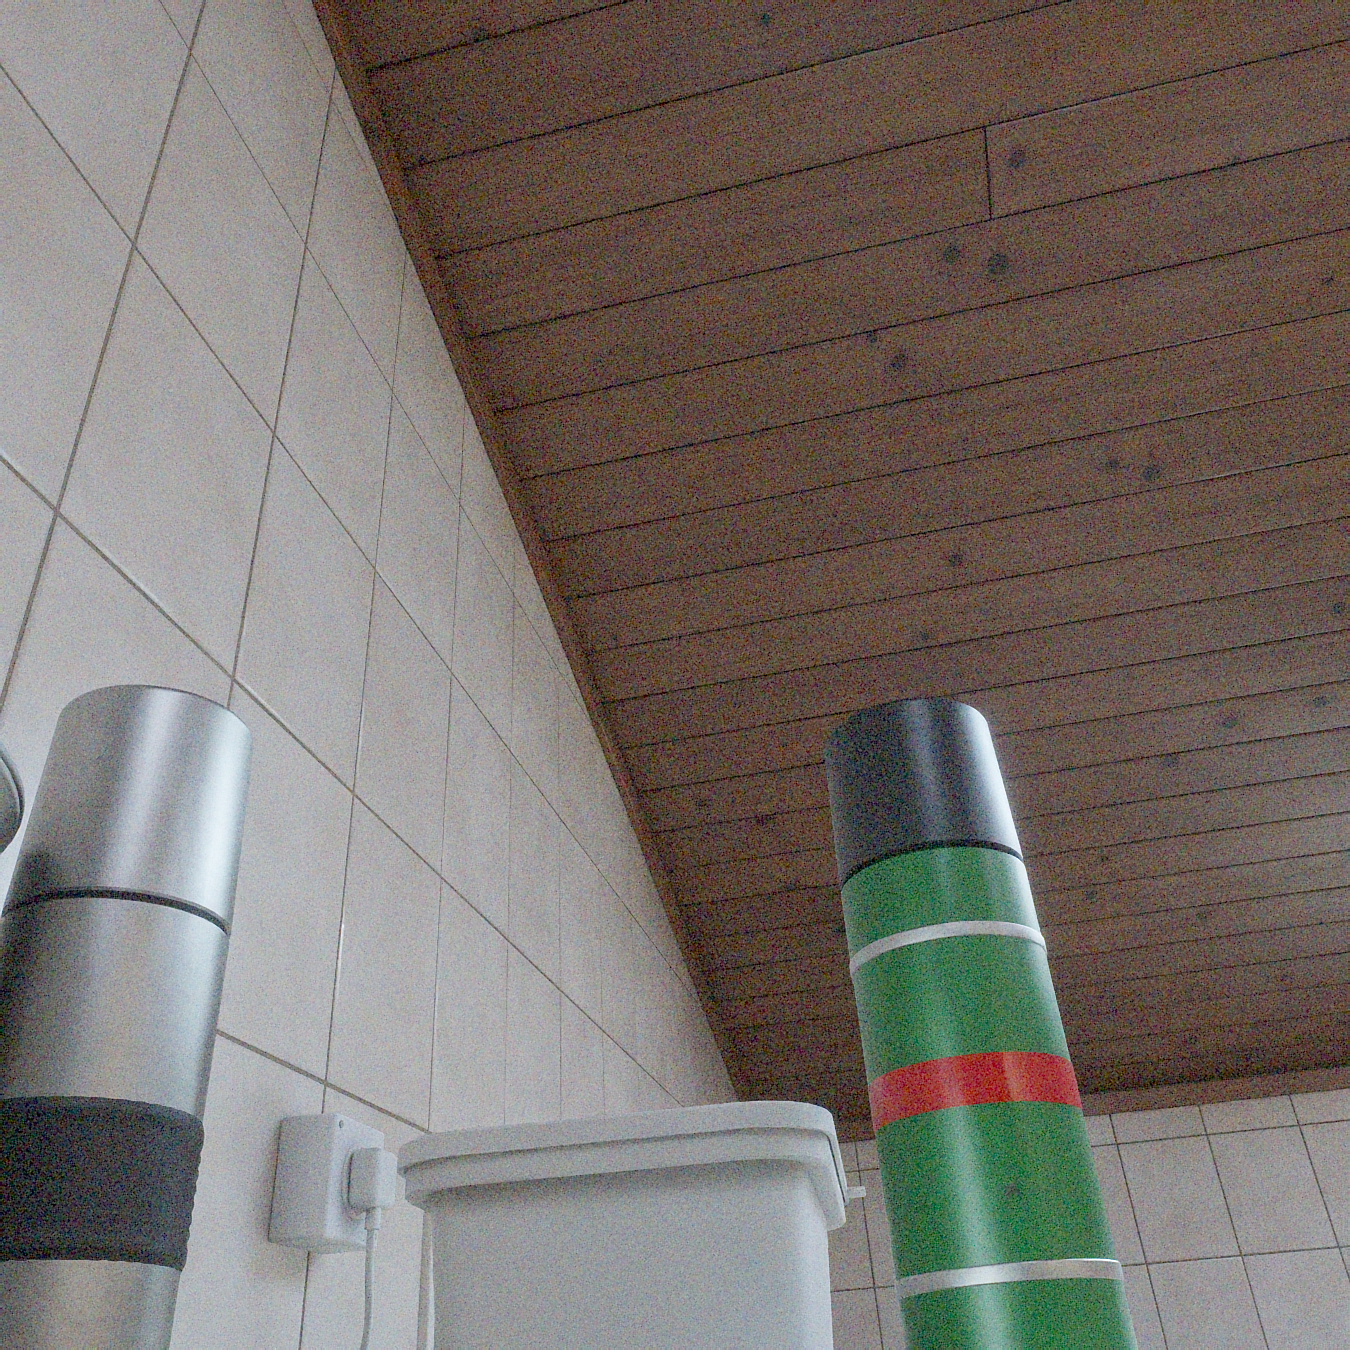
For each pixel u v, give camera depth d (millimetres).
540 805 1654
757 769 2179
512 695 1617
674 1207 569
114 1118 332
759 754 2154
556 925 1631
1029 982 492
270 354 1070
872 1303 2777
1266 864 2339
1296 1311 2586
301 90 1249
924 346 1636
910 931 503
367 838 1095
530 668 1722
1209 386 1671
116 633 779
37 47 804
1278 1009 2663
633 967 2031
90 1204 319
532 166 1484
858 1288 2801
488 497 1662
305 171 1222
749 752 2151
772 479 1777
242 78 1112
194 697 410
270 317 1083
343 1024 990
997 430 1719
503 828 1481
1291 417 1701
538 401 1697
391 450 1325
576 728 1925
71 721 401
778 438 1731
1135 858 2331
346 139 1354
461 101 1435
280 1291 834
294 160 1199
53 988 345
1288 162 1473
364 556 1206
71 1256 311
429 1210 634
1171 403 1689
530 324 1624
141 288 880
